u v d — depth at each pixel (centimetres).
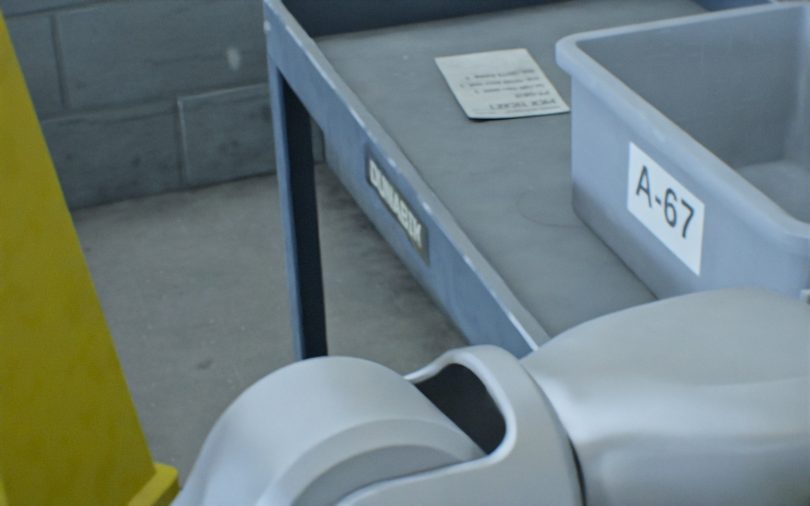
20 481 156.4
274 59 125.7
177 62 273.9
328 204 278.6
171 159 282.6
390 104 114.0
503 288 79.4
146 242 267.5
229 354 232.4
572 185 95.4
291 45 117.7
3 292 151.3
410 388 29.7
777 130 99.6
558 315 84.9
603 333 32.1
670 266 83.2
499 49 123.8
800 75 97.8
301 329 138.8
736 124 98.3
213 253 262.8
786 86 98.2
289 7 125.8
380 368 30.2
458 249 83.8
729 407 28.4
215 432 29.4
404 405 27.9
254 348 233.7
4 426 153.2
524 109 111.7
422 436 27.1
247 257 261.0
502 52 122.6
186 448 210.3
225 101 280.9
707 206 77.2
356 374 29.2
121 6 265.2
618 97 83.1
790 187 97.6
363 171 102.1
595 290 87.3
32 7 259.4
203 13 271.3
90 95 270.8
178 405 220.1
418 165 103.8
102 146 276.2
